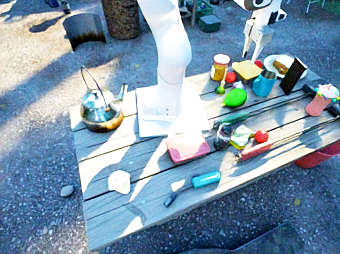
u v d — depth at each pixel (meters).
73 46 2.571
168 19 0.644
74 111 0.944
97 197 0.698
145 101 0.885
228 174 0.765
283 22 3.294
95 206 0.678
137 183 0.733
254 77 1.074
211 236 1.296
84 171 0.756
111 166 0.772
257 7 0.676
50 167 1.564
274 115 0.965
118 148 0.827
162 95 0.835
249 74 1.074
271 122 0.936
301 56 2.664
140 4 0.566
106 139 0.850
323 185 1.536
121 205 0.683
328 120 0.898
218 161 0.799
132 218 0.658
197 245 1.262
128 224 0.646
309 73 1.185
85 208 0.673
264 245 1.155
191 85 1.064
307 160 1.523
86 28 2.615
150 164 0.782
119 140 0.849
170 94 0.821
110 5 2.462
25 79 2.217
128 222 0.650
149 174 0.757
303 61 2.592
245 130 0.869
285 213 1.398
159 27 0.661
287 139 0.858
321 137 0.889
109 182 0.722
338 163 1.660
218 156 0.814
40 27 2.951
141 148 0.827
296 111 0.986
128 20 2.619
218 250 1.133
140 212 0.670
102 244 0.610
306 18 3.411
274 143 0.805
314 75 1.174
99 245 0.608
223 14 3.412
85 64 2.417
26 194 1.432
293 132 0.903
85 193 0.705
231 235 1.302
